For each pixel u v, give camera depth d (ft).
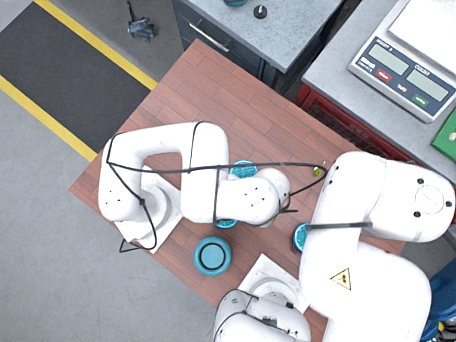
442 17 2.747
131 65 6.214
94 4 6.515
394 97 2.891
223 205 1.588
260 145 2.986
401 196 0.970
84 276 5.436
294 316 1.836
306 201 2.882
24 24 6.375
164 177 2.917
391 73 2.823
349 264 0.929
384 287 0.914
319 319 2.680
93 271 5.454
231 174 2.582
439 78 2.725
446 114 2.949
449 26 2.730
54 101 6.046
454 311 4.328
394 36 2.734
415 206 0.956
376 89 2.995
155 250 2.741
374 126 2.922
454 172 2.837
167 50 6.316
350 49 3.078
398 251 2.798
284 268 2.762
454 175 2.832
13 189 5.731
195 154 1.655
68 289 5.392
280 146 2.985
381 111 2.950
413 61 2.757
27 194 5.714
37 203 5.683
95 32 6.385
